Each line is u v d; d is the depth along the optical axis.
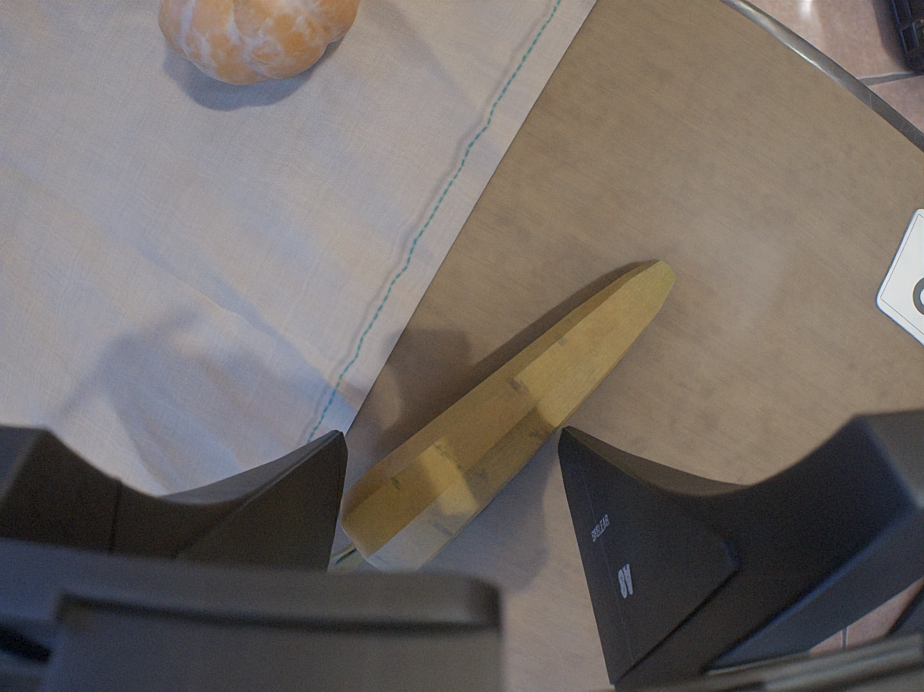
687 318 0.153
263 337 0.160
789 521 0.050
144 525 0.053
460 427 0.137
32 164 0.156
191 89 0.150
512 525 0.165
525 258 0.154
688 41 0.142
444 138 0.149
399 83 0.147
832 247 0.148
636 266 0.152
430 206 0.152
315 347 0.160
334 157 0.151
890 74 0.775
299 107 0.150
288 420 0.163
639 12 0.141
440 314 0.157
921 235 0.144
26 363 0.167
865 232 0.146
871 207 0.145
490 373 0.159
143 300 0.160
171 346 0.162
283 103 0.150
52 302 0.163
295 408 0.163
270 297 0.158
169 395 0.164
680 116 0.145
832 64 0.140
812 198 0.146
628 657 0.097
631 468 0.100
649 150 0.147
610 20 0.142
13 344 0.166
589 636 0.170
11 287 0.163
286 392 0.162
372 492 0.138
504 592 0.169
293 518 0.103
